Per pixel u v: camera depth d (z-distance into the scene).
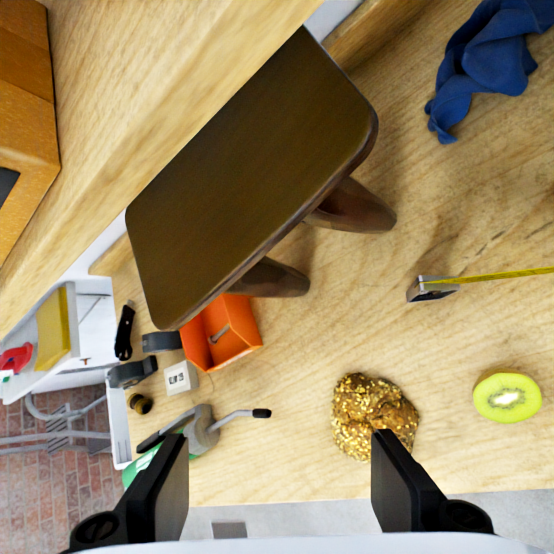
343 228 0.379
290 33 0.117
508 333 0.359
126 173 0.158
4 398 1.186
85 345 1.562
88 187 0.160
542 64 0.360
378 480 0.121
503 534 1.068
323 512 1.461
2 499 1.969
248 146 0.324
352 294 0.476
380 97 0.475
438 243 0.411
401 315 0.431
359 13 0.438
